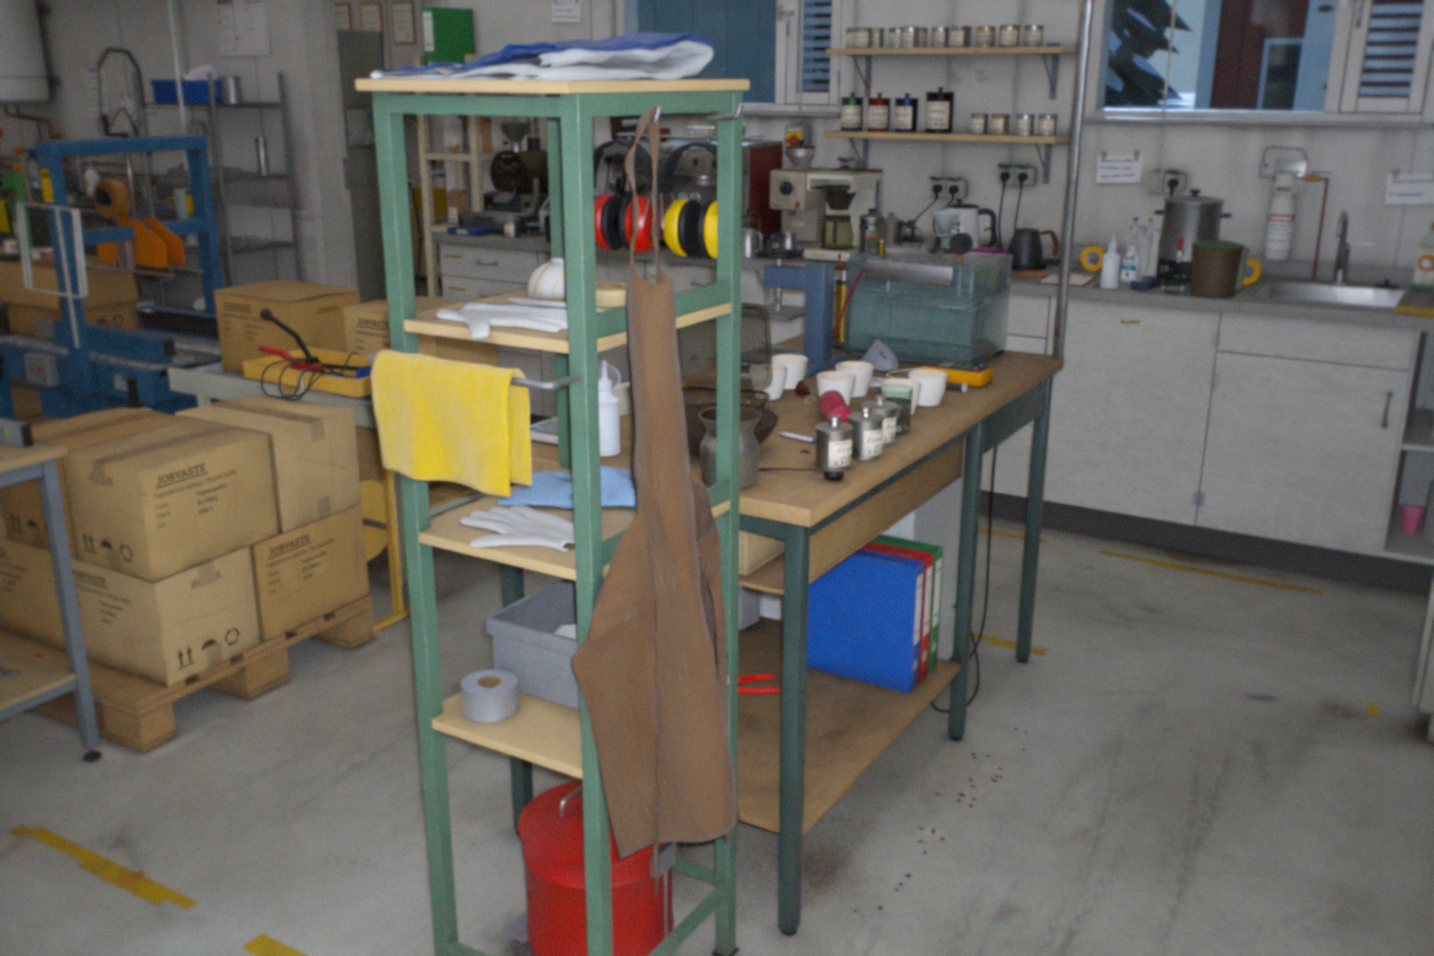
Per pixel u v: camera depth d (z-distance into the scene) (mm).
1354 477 4188
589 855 2026
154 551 3157
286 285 4569
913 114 5126
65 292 4628
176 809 2977
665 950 2256
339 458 3638
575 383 1799
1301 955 2496
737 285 2106
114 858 2792
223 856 2799
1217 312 4276
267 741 3279
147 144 4761
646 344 1774
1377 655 3783
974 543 3130
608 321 1818
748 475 2347
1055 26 4902
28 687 3036
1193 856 2808
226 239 6897
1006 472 4806
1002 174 5068
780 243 5208
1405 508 4404
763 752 2794
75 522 3270
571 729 2108
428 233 6408
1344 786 3087
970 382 3119
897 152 5353
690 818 1995
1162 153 4819
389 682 3597
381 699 3499
